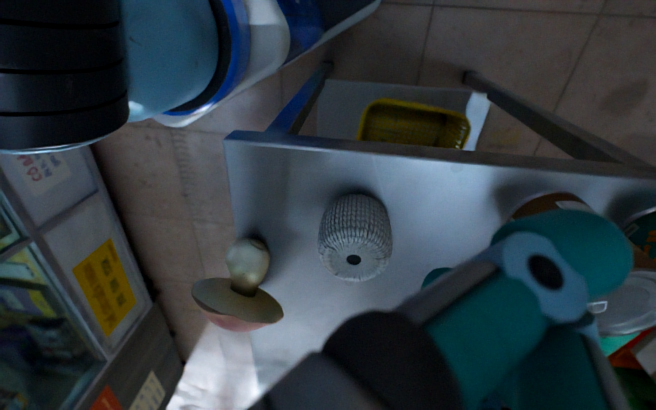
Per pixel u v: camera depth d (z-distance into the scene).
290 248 0.379
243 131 0.330
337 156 0.303
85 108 0.201
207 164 1.217
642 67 0.862
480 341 0.051
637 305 0.223
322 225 0.294
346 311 0.433
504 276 0.061
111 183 1.331
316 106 1.036
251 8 0.354
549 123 0.502
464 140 0.699
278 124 0.413
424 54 0.911
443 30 0.872
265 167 0.320
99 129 0.214
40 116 0.182
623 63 0.863
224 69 0.345
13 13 0.152
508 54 0.885
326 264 0.285
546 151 1.024
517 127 0.993
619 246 0.070
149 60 0.265
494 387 0.053
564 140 0.463
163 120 0.445
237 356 2.002
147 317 1.591
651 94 0.896
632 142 0.975
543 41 0.857
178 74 0.290
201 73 0.313
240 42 0.337
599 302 0.224
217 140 1.153
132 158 1.245
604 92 0.908
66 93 0.186
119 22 0.237
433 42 0.891
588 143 0.416
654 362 1.134
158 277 1.650
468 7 0.836
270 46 0.373
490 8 0.831
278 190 0.334
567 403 0.053
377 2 0.708
